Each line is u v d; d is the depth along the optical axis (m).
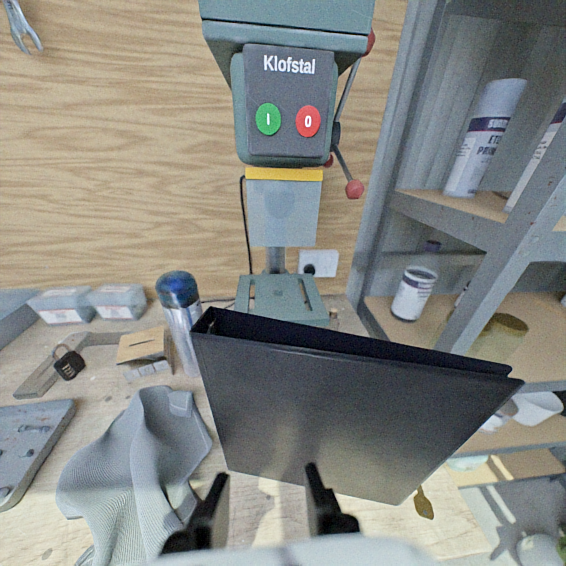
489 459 1.037
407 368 0.163
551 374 0.534
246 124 0.211
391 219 0.701
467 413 0.179
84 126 0.465
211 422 0.398
